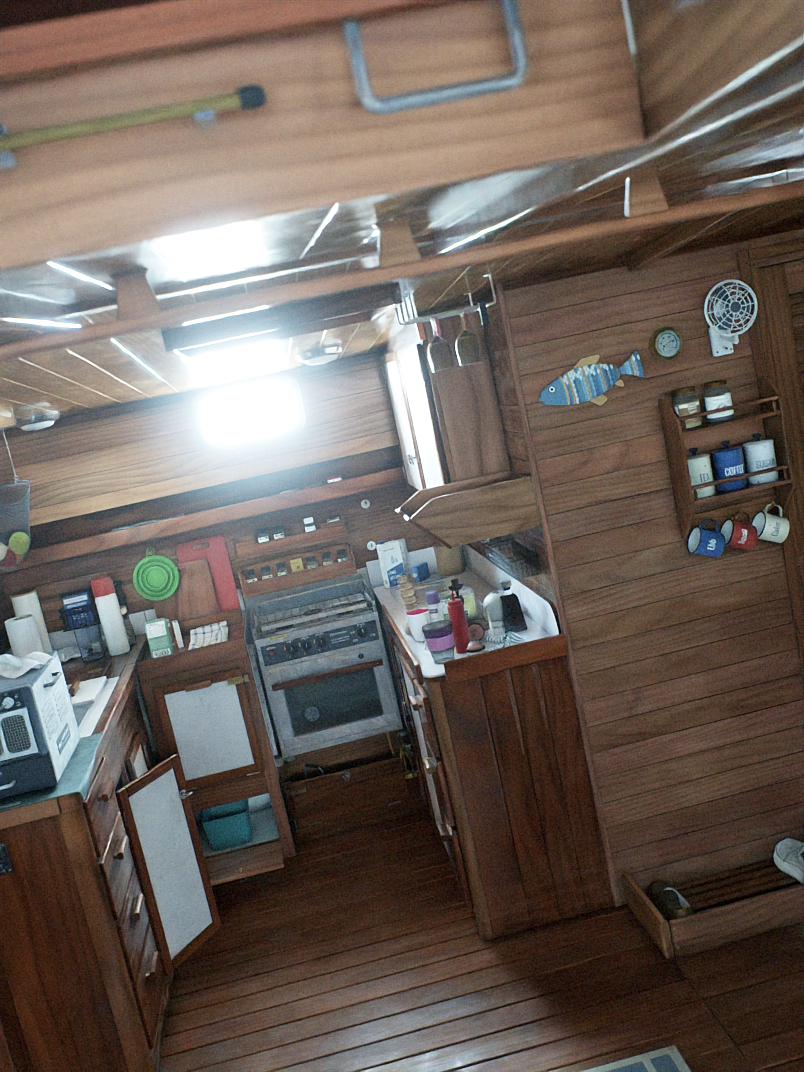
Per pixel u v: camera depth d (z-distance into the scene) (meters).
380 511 4.866
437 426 3.577
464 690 3.368
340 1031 3.178
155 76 0.829
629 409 3.319
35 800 2.846
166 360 3.290
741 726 3.510
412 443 4.204
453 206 1.627
